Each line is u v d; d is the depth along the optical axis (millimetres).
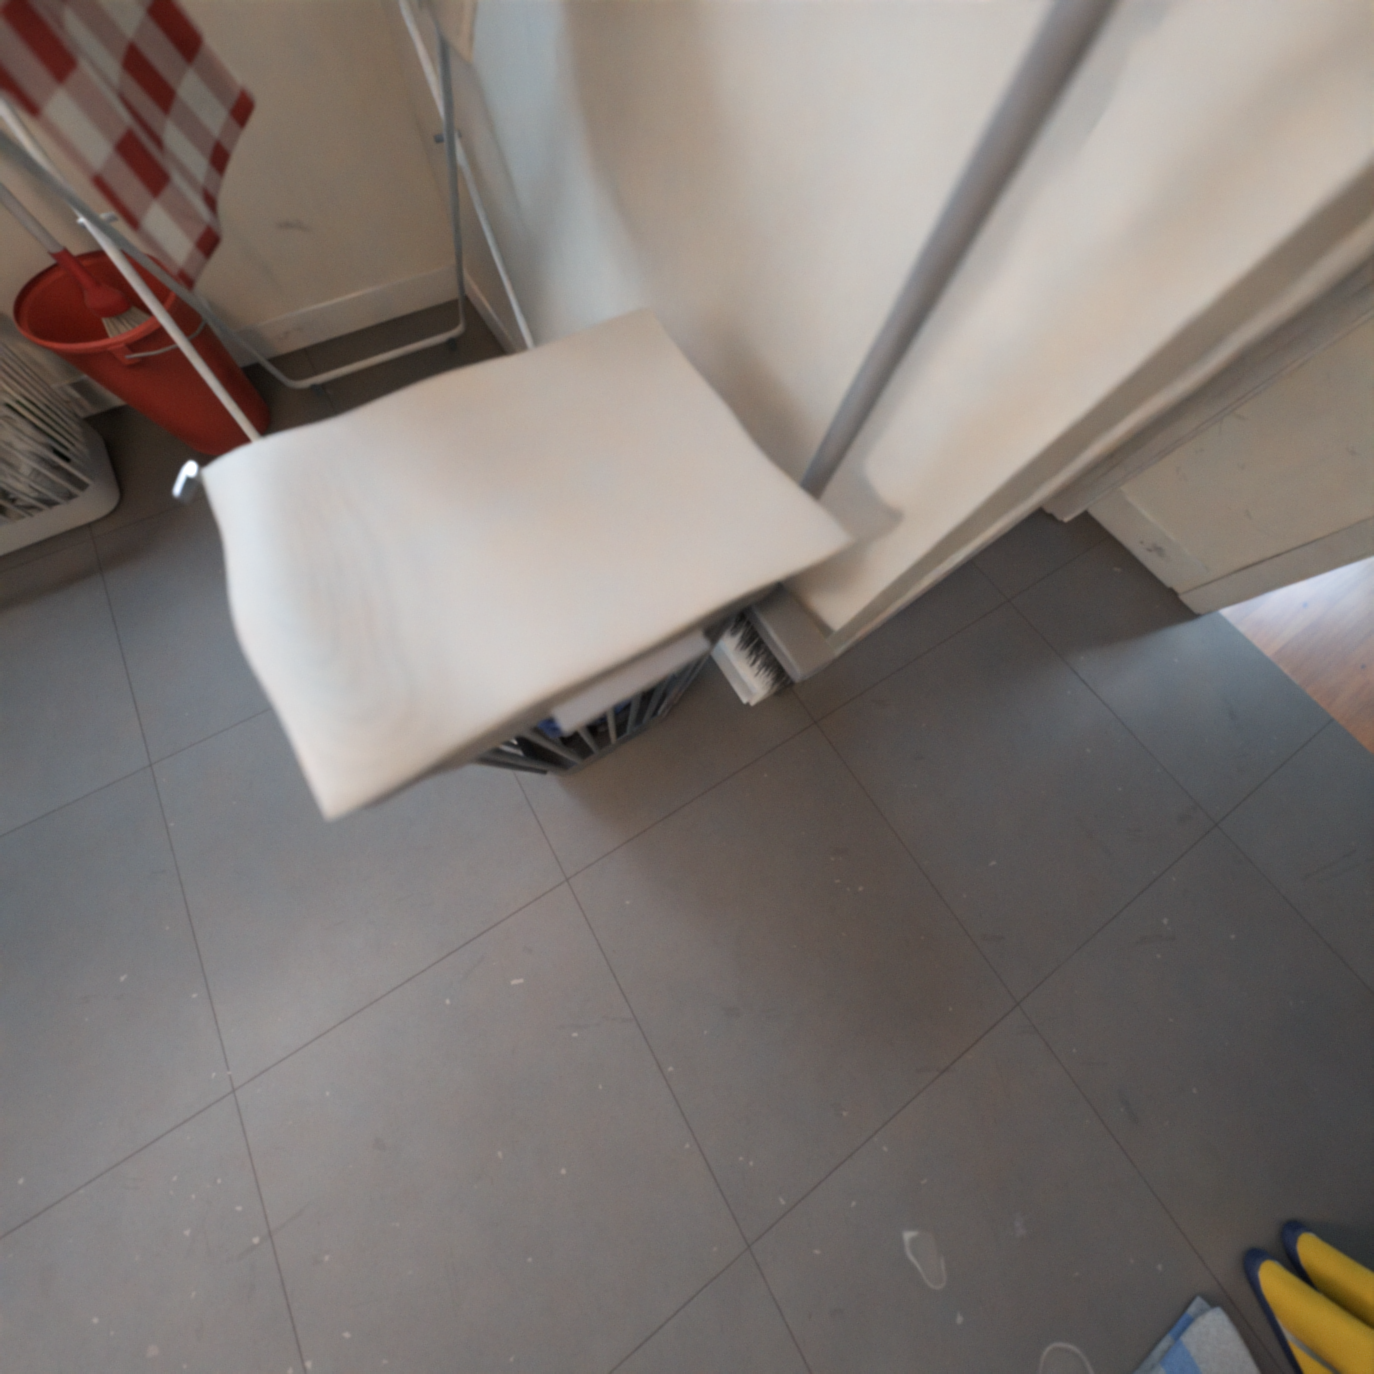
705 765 805
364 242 1000
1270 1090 682
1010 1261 605
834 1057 671
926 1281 594
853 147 259
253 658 241
